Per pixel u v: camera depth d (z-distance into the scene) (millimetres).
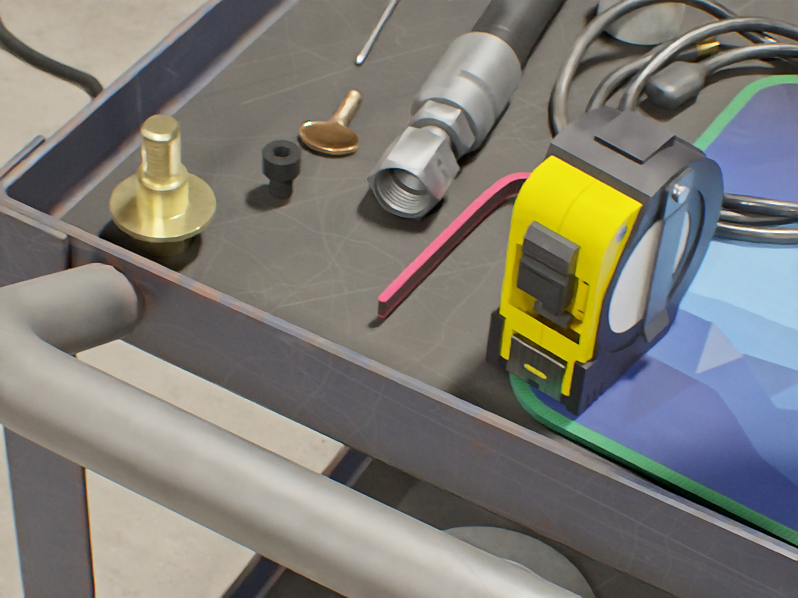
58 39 2126
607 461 583
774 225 659
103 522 1645
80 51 2113
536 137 692
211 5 693
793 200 671
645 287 587
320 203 659
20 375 512
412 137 651
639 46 735
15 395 512
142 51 2119
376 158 678
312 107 697
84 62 2099
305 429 1735
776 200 654
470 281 636
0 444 1700
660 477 576
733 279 640
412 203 658
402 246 646
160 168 615
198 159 672
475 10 746
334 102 699
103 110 653
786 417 597
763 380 607
